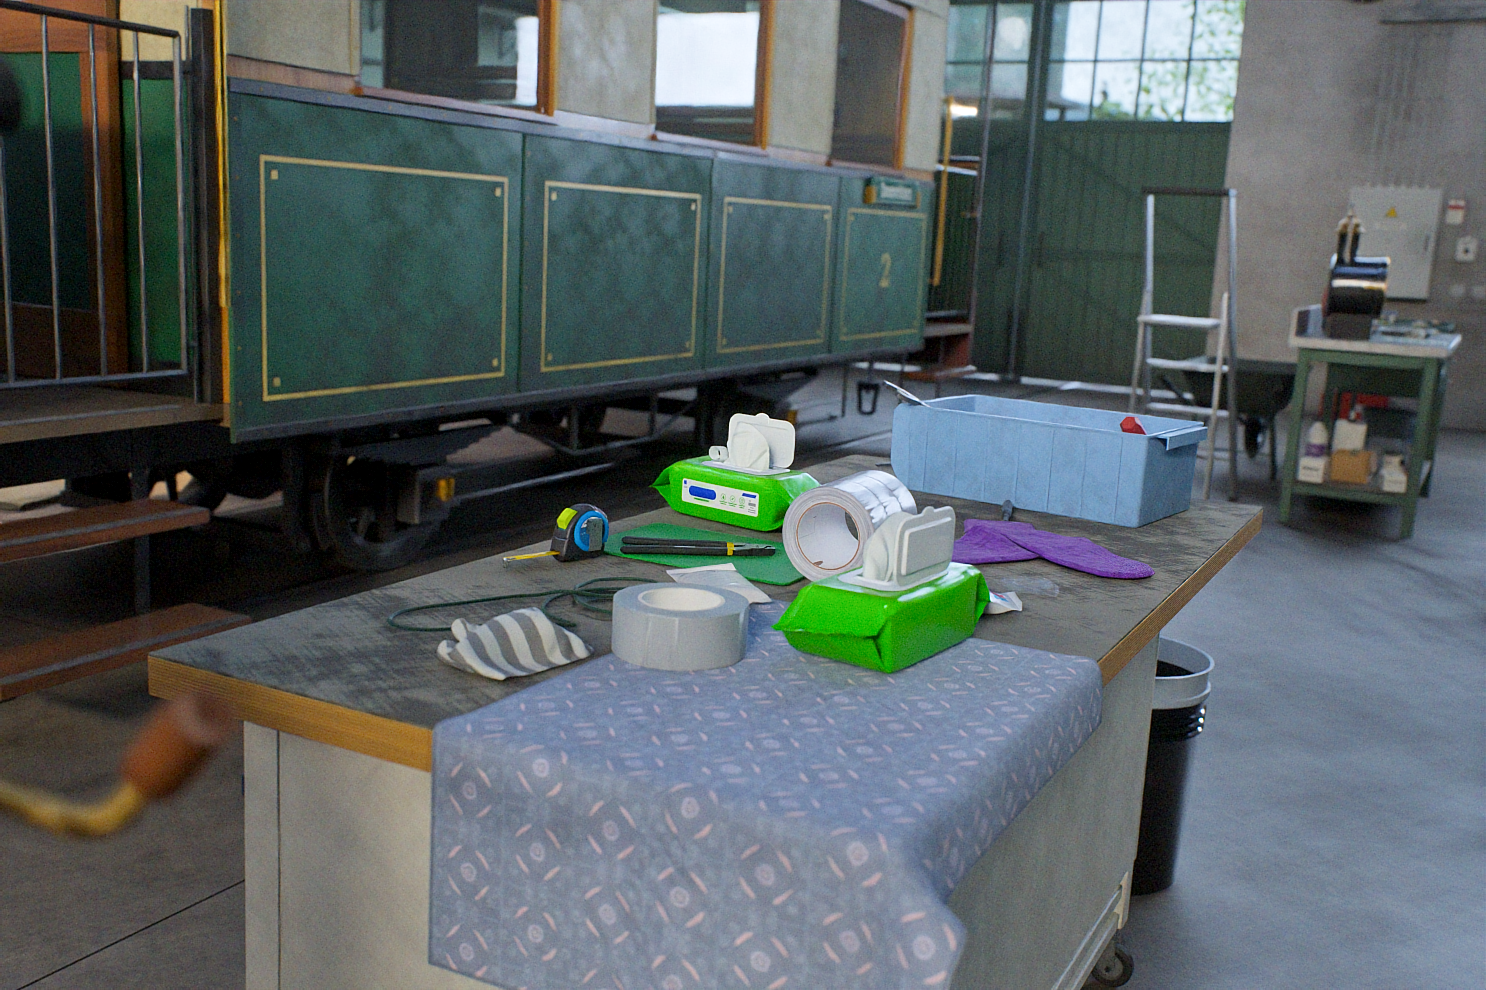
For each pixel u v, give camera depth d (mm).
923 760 1118
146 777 437
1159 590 1723
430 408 4250
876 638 1309
